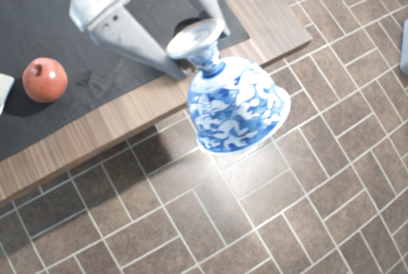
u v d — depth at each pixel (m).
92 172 1.389
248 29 0.776
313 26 1.719
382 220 1.496
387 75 1.709
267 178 1.478
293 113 1.573
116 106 0.689
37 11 0.722
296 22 0.800
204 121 0.320
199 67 0.313
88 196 1.362
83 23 0.276
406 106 1.677
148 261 1.327
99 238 1.325
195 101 0.321
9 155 0.633
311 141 1.549
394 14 1.840
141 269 1.315
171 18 0.757
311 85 1.625
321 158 1.534
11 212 1.297
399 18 1.838
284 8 0.806
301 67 1.643
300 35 0.791
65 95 0.680
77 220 1.331
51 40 0.707
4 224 1.280
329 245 1.435
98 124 0.675
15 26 0.705
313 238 1.434
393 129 1.628
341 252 1.433
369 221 1.486
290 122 1.560
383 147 1.594
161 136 1.466
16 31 0.703
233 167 1.472
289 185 1.483
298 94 1.602
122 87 0.700
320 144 1.551
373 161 1.567
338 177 1.522
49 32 0.712
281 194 1.468
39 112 0.664
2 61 0.681
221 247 1.378
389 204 1.521
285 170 1.498
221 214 1.414
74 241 1.307
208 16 0.316
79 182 1.371
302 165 1.514
